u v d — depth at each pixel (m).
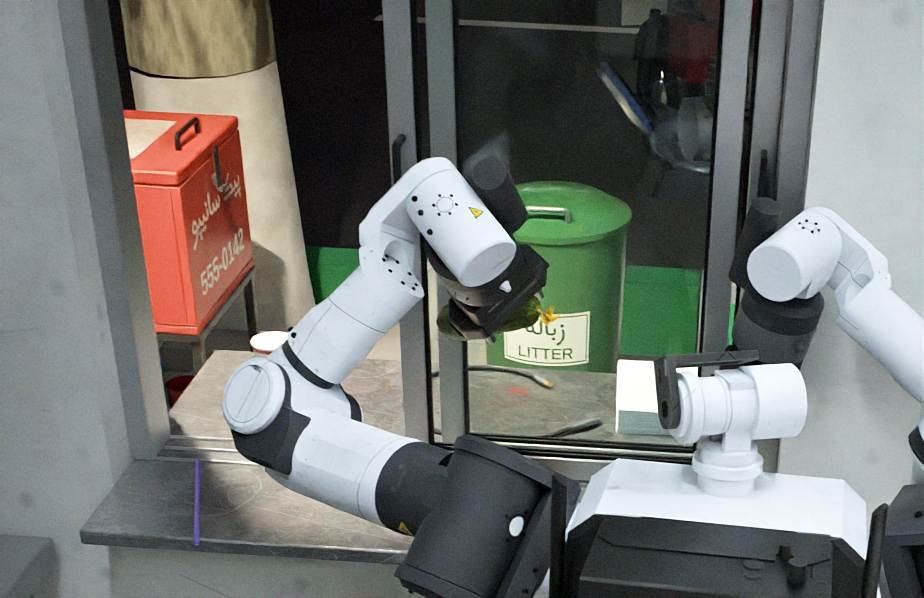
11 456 1.918
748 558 1.232
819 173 1.659
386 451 1.408
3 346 1.836
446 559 1.334
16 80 1.662
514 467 1.344
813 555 1.242
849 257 1.626
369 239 1.477
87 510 1.954
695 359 1.303
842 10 1.567
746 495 1.350
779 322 1.623
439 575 1.333
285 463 1.463
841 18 1.571
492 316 1.637
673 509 1.314
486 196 1.463
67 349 1.833
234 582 1.999
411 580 1.336
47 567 1.938
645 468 1.397
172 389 3.843
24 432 1.898
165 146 3.500
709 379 1.312
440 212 1.447
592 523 1.295
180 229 3.413
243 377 1.492
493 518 1.342
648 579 1.190
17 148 1.703
